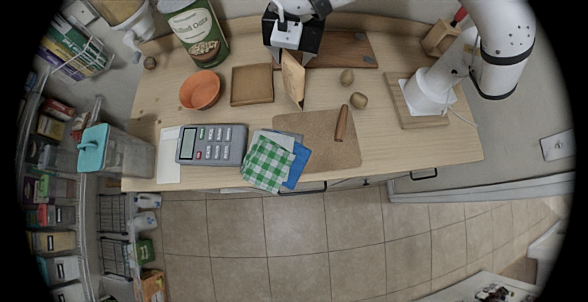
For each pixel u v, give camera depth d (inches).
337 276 47.67
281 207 52.24
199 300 45.22
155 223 49.55
